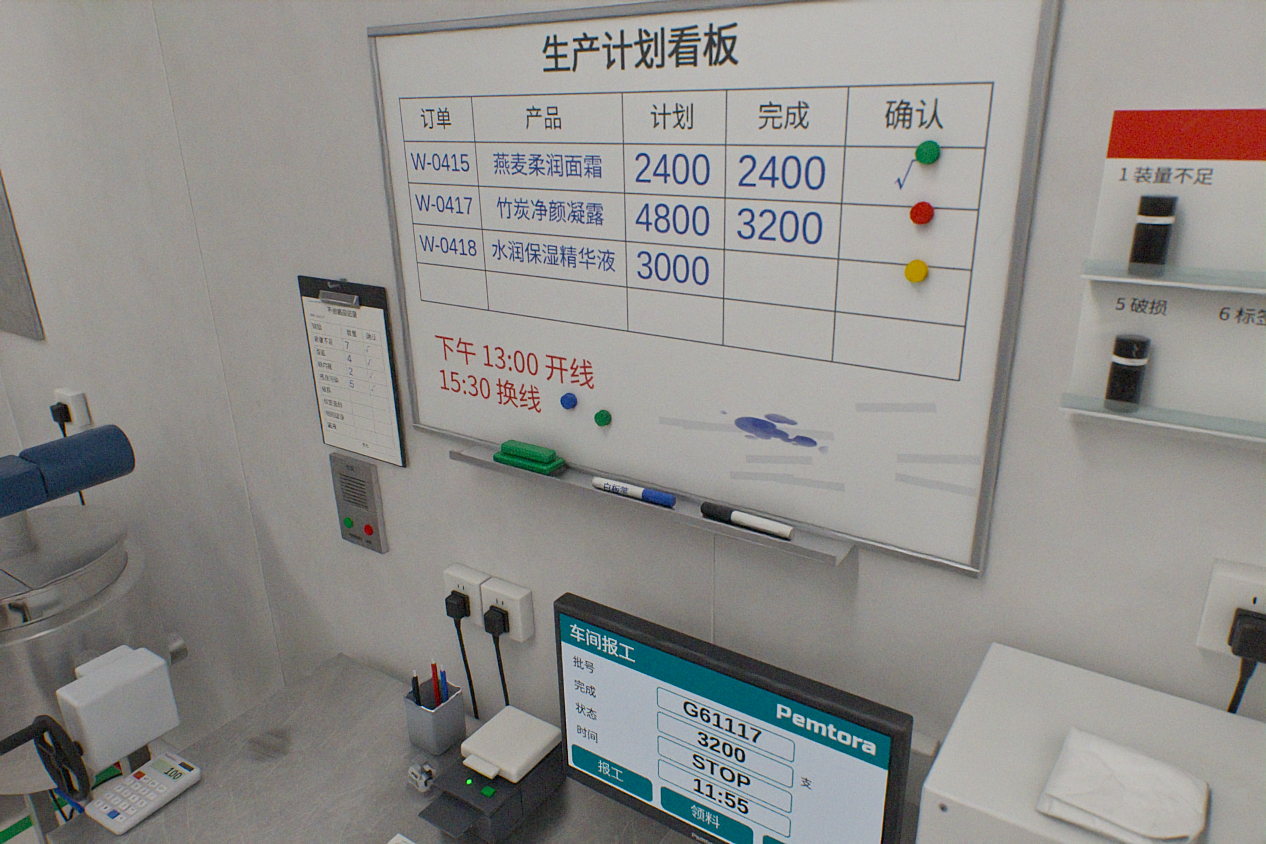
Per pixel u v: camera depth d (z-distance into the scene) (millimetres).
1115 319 842
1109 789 753
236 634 2128
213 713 2350
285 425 1726
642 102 1052
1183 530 869
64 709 1443
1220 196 767
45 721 1399
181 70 1566
